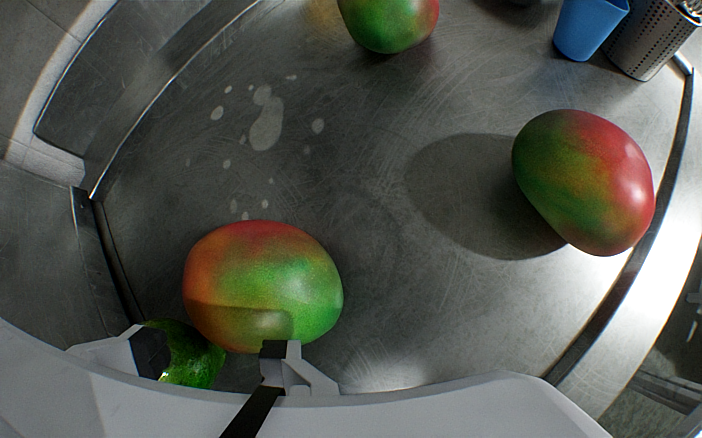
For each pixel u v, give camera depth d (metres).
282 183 0.254
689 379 0.561
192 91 0.314
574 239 0.149
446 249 0.214
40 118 0.210
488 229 0.211
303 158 0.255
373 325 0.213
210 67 0.317
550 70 0.227
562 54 0.227
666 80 0.190
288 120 0.268
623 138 0.124
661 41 0.129
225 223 0.258
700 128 0.156
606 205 0.123
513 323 0.191
